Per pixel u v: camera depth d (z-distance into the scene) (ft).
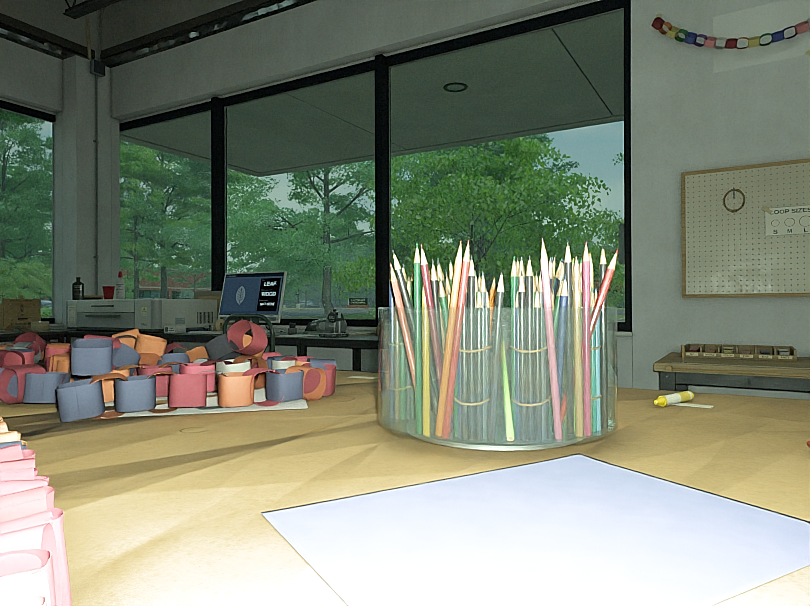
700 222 9.770
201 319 15.027
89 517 1.305
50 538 0.782
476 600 0.922
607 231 69.190
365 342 10.710
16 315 15.987
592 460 1.747
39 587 0.658
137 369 3.274
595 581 0.986
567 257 1.787
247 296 14.161
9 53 16.200
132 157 119.173
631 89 10.414
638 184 10.334
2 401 2.905
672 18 10.101
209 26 15.881
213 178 15.970
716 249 9.649
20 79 16.424
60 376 2.746
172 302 14.278
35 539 0.735
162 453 1.865
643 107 10.310
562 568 1.034
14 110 16.609
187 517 1.298
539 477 1.577
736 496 1.431
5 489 0.966
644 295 10.263
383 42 13.043
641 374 10.274
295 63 14.315
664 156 10.130
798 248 9.098
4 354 4.010
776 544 1.143
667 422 2.328
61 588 0.803
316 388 2.978
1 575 0.718
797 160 9.114
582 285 1.933
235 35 15.344
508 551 1.104
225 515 1.308
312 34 14.057
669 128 10.097
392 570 1.026
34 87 16.735
